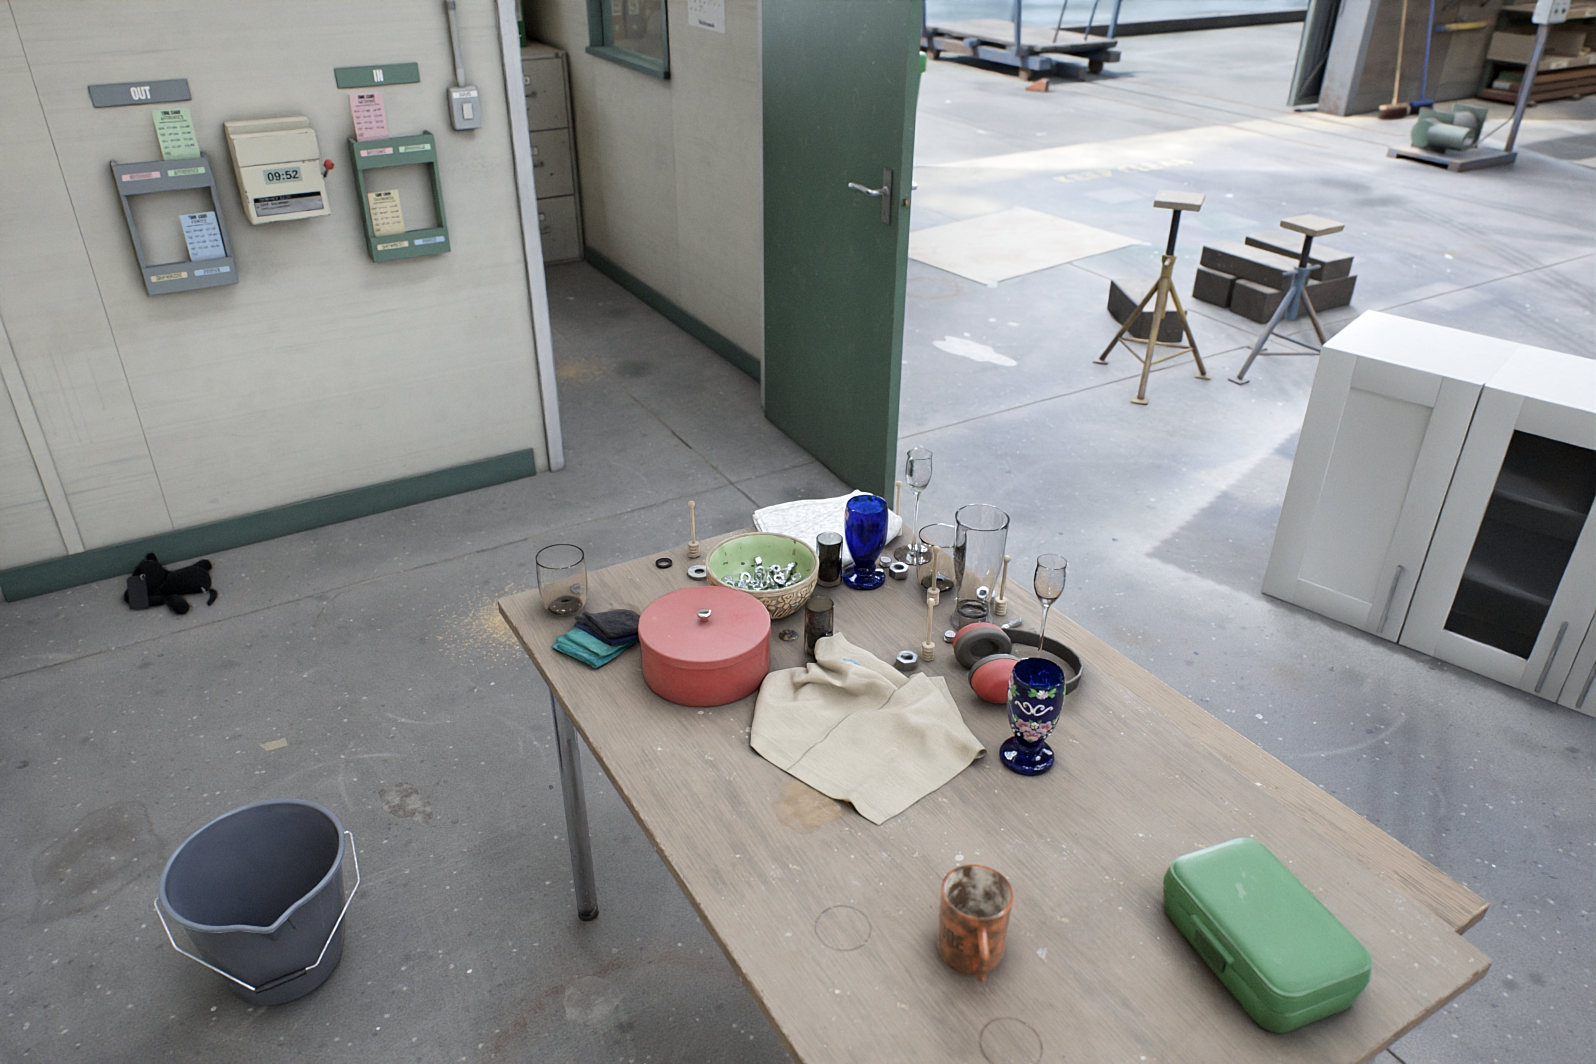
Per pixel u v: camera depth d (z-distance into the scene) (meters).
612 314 5.290
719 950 2.212
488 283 3.534
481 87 3.270
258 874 2.204
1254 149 8.476
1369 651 3.072
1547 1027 2.081
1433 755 2.715
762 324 4.201
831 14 3.252
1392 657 3.050
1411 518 2.944
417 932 2.242
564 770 2.070
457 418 3.677
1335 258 5.299
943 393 4.537
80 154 2.850
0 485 3.083
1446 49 9.894
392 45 3.104
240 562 3.409
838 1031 1.224
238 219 3.097
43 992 2.117
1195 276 5.519
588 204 5.763
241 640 3.070
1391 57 9.564
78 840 2.443
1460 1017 2.097
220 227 3.025
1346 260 5.326
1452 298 5.590
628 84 4.981
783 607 1.855
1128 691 1.730
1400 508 2.958
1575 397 2.649
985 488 3.852
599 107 5.323
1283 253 5.449
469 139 3.316
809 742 1.606
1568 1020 2.094
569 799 2.105
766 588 1.911
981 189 7.369
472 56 3.221
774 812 1.504
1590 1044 2.052
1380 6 9.217
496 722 2.789
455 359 3.587
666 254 5.096
